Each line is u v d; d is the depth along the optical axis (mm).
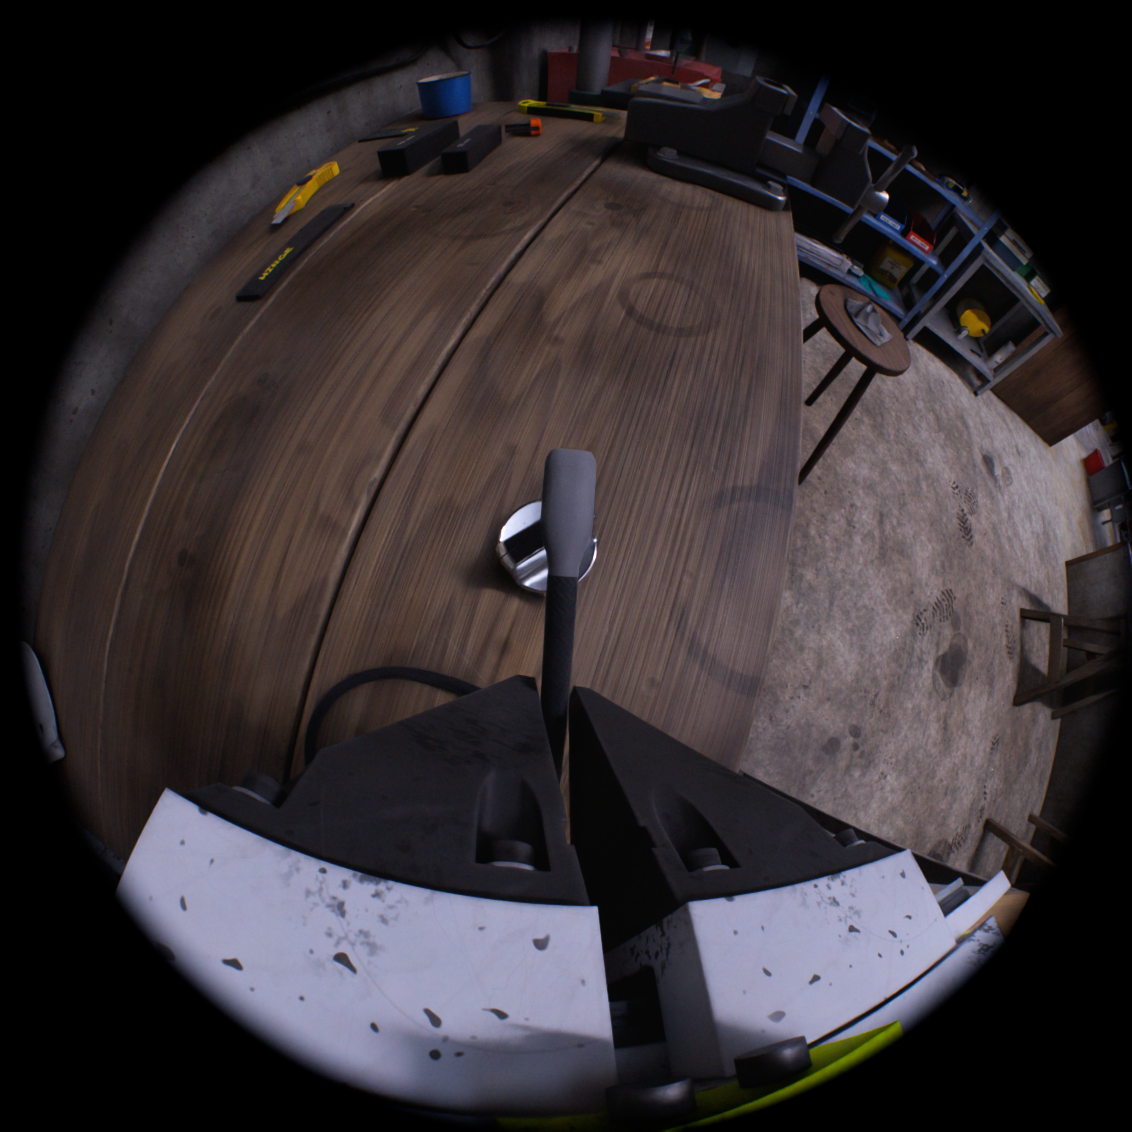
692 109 210
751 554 199
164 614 173
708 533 200
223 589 180
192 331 222
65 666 150
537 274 235
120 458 193
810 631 1117
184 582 179
